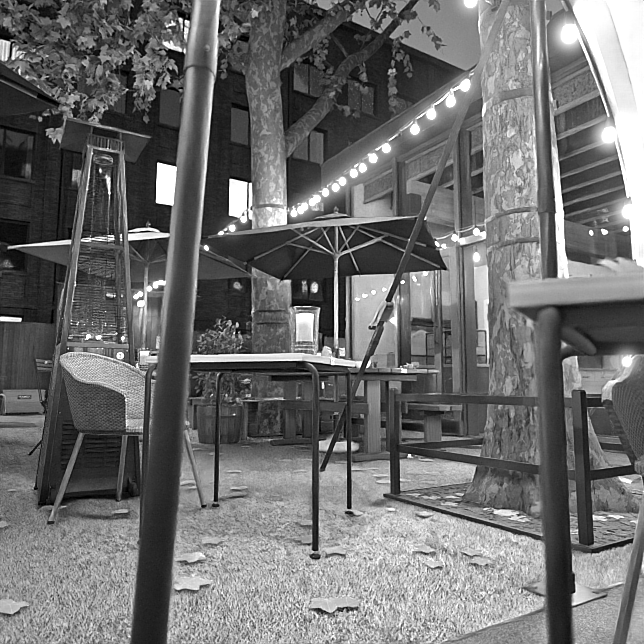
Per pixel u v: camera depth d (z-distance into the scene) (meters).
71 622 1.445
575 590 1.634
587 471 2.111
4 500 2.943
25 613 1.511
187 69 0.953
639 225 3.090
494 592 1.672
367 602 1.593
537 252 2.908
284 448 5.398
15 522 2.504
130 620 1.467
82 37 5.506
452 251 6.998
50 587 1.705
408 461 4.504
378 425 4.576
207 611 1.510
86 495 2.949
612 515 2.559
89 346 3.082
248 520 2.541
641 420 1.556
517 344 2.877
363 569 1.845
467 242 6.912
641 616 1.475
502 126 3.058
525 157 2.981
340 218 5.285
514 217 2.963
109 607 1.526
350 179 9.181
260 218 7.362
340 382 13.853
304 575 1.819
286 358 2.044
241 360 2.108
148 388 2.186
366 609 1.543
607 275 0.590
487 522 2.442
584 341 0.883
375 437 4.548
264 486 3.411
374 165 8.596
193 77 0.941
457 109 6.845
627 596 1.255
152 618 0.730
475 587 1.693
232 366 2.150
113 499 2.986
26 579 1.761
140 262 7.090
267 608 1.530
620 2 2.039
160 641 0.731
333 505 2.846
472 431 6.821
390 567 1.898
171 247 0.867
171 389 0.807
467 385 6.852
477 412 6.900
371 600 1.605
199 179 0.903
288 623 1.442
